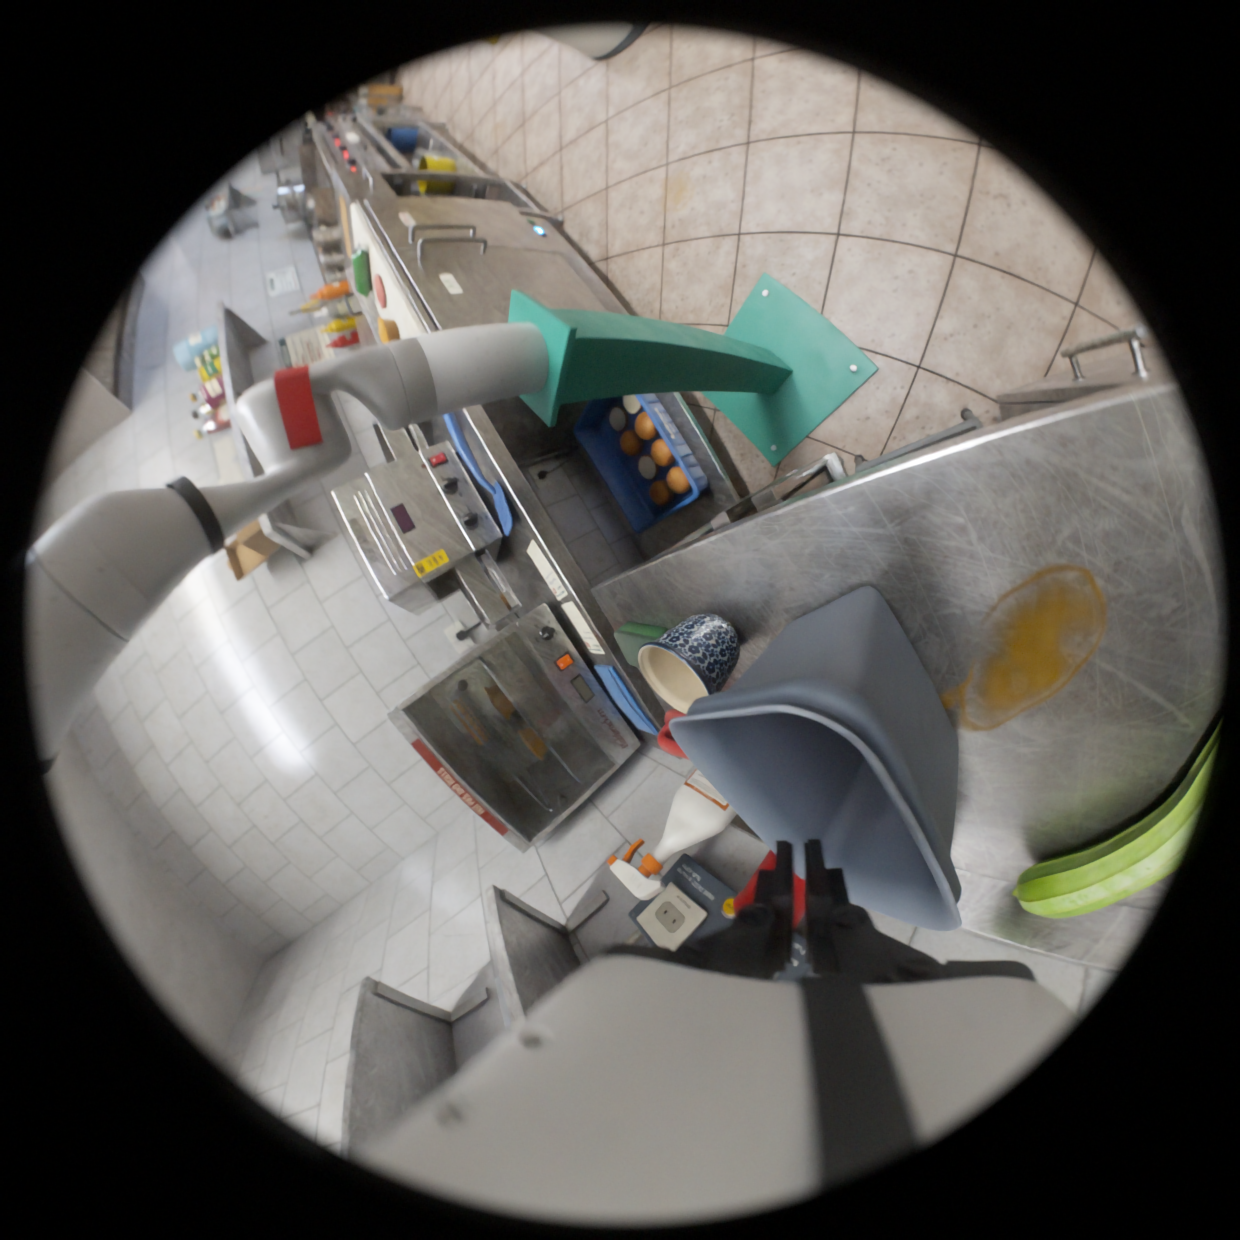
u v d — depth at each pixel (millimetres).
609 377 334
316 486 716
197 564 89
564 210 575
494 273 446
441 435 607
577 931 371
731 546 225
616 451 1115
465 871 624
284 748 615
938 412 418
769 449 838
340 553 779
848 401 577
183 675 402
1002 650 97
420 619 935
